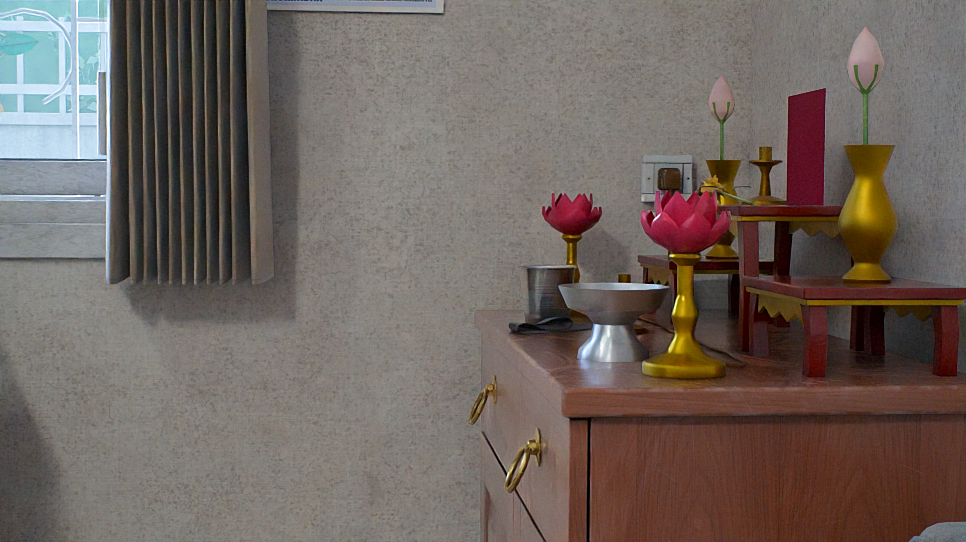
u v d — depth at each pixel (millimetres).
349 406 2211
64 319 2162
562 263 2234
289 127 2181
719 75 2244
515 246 2225
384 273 2207
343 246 2198
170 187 2020
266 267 2095
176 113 2051
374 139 2195
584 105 2225
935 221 1539
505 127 2215
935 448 1345
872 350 1583
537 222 2227
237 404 2194
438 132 2205
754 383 1335
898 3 1644
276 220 2186
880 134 1699
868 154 1459
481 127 2211
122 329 2171
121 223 2060
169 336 2179
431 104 2201
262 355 2194
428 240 2211
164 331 2177
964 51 1467
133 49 2013
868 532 1342
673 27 2233
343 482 2216
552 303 1920
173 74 2025
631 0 2225
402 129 2199
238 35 2042
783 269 1927
